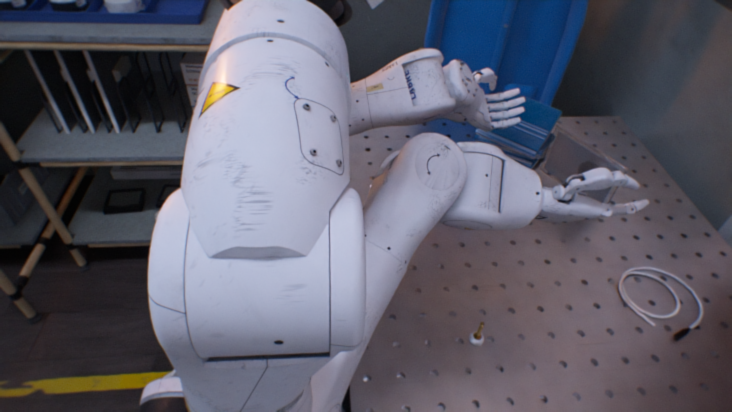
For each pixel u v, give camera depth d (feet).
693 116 3.992
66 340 5.160
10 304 5.442
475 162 1.795
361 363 2.362
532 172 1.903
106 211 5.709
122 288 5.676
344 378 1.496
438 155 1.688
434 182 1.668
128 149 4.742
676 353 2.505
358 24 5.828
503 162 1.879
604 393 2.322
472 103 2.596
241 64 0.850
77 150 4.686
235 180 0.710
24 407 4.636
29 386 4.784
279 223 0.708
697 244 3.092
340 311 0.742
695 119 3.971
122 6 4.017
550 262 2.913
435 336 2.495
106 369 4.950
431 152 1.682
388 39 6.000
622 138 3.929
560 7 3.855
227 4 1.187
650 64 4.500
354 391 2.258
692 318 2.671
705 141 3.872
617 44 4.996
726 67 3.659
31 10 3.919
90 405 4.681
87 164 4.696
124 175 6.178
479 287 2.742
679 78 4.139
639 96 4.665
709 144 3.833
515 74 4.352
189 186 0.749
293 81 0.827
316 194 0.746
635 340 2.547
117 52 4.906
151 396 3.324
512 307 2.655
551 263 2.905
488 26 4.021
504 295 2.711
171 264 0.707
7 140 4.443
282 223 0.710
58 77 4.680
